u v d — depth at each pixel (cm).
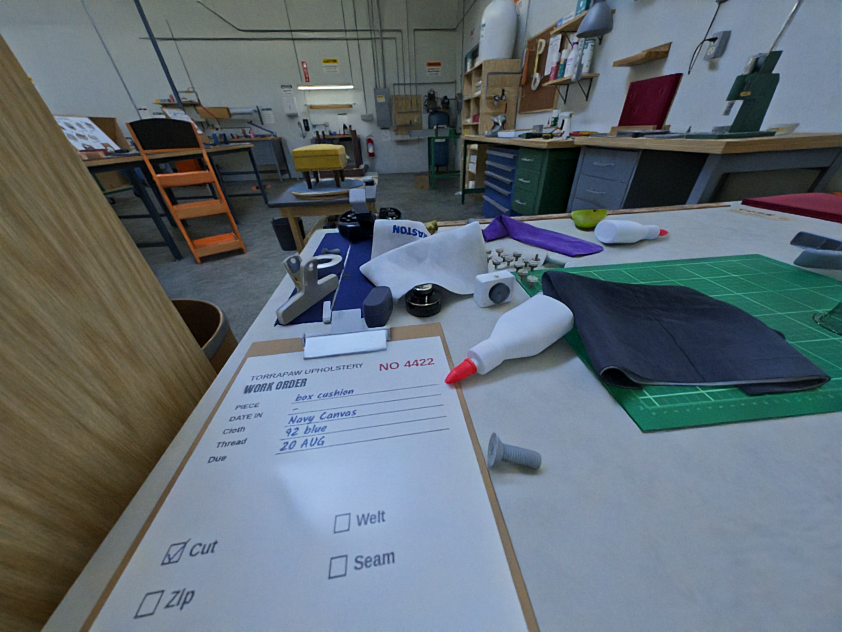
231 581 15.5
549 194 204.4
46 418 17.8
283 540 16.9
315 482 19.6
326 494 19.0
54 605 17.5
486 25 339.7
